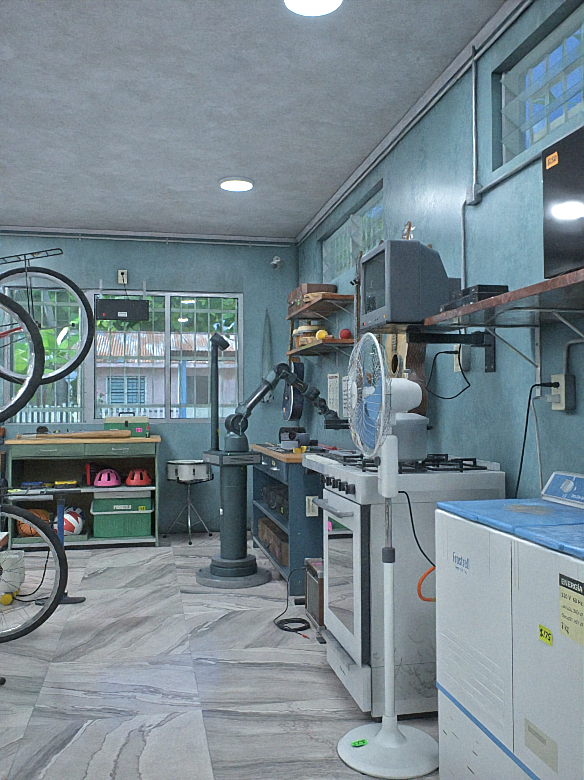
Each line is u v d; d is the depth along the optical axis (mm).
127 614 3705
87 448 5346
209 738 2321
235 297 6228
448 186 3181
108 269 5980
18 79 3216
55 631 3430
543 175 1946
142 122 3710
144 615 3686
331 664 2808
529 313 2092
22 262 5842
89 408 5955
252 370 6206
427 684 2446
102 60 3042
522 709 1555
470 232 2964
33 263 5859
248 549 5366
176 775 2089
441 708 1981
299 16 2705
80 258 5936
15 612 3750
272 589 4197
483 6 2642
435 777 2072
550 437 2377
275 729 2383
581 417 2208
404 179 3723
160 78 3212
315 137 3927
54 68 3113
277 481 5466
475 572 1777
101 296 5960
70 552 5283
